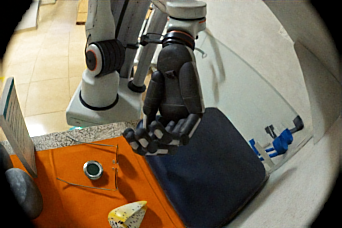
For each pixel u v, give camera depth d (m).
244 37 1.328
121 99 0.649
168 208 0.347
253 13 1.175
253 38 1.255
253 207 0.342
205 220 0.312
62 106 1.446
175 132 0.256
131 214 0.250
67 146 0.352
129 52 0.676
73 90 1.662
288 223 0.131
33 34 2.161
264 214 0.236
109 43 0.460
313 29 0.144
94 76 0.494
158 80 0.305
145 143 0.242
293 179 0.281
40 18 2.856
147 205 0.325
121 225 0.230
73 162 0.330
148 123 0.332
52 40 2.237
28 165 0.212
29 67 1.559
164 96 0.315
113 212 0.247
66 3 4.660
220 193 0.378
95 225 0.250
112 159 0.386
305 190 0.174
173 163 0.399
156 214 0.325
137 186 0.361
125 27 0.596
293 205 0.167
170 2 0.284
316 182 0.158
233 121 1.590
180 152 0.431
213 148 0.485
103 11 0.407
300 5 0.109
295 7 0.129
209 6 1.559
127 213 0.248
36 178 0.248
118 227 0.231
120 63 0.513
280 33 1.022
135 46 0.662
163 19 0.522
